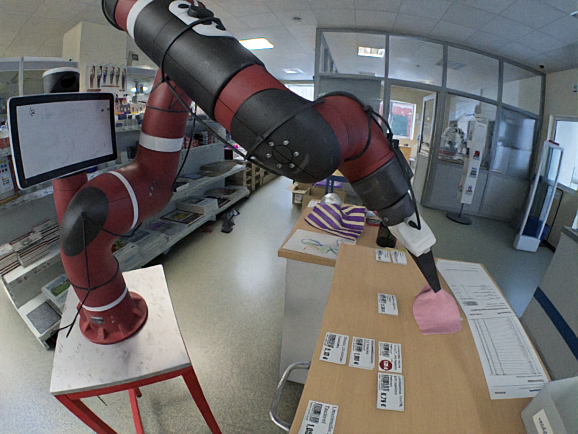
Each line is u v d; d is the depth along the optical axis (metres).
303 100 0.208
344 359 0.314
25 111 0.236
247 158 0.256
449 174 3.515
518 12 1.211
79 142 0.369
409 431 0.195
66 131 0.333
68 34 2.102
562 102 1.909
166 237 2.126
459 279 0.485
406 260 0.578
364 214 1.006
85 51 2.233
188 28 0.197
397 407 0.229
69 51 2.198
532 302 1.044
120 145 1.842
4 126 0.872
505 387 0.210
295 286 0.843
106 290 0.442
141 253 1.810
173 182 0.518
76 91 0.336
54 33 1.960
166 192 0.528
